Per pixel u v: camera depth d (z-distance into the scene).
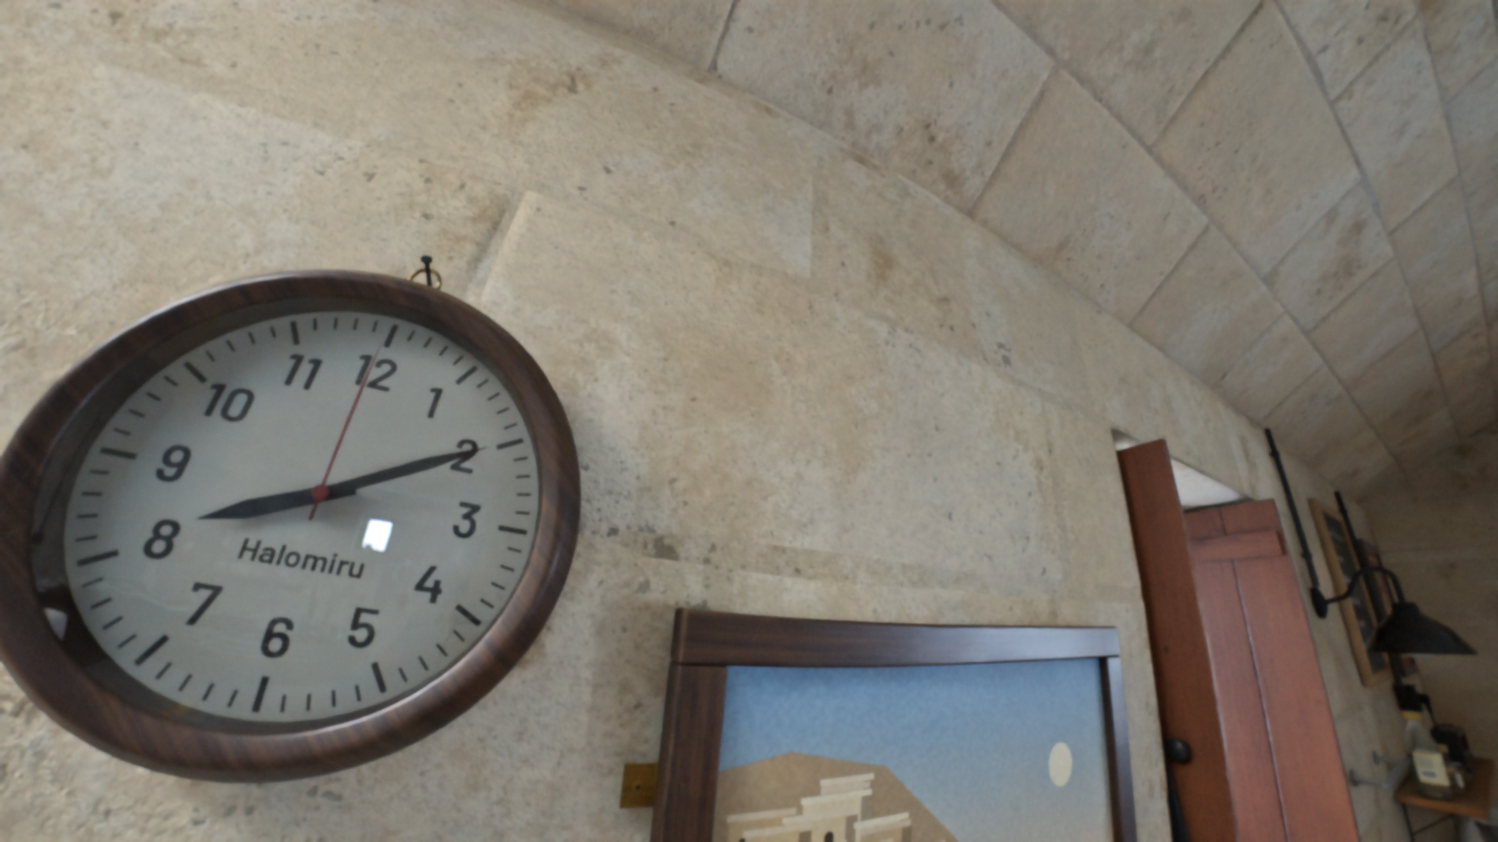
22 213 0.198
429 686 0.203
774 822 0.275
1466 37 0.537
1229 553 0.954
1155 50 0.545
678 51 0.489
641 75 0.460
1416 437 1.518
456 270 0.311
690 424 0.357
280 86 0.287
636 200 0.403
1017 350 0.613
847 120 0.565
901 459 0.443
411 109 0.331
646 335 0.363
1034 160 0.632
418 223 0.308
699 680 0.276
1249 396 1.100
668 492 0.333
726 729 0.282
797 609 0.349
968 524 0.460
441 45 0.362
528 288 0.331
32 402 0.183
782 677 0.310
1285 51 0.551
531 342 0.321
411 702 0.196
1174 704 0.554
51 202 0.206
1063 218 0.698
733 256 0.432
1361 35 0.538
